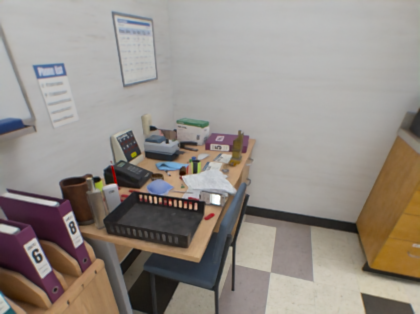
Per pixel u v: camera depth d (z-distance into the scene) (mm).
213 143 1744
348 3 1450
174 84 1988
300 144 1969
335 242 2147
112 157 1453
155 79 1725
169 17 1743
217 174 1322
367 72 1601
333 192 2111
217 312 1288
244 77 1818
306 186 2150
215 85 1905
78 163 1212
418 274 1680
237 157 1566
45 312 797
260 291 1710
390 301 1655
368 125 1764
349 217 2197
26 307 825
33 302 821
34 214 821
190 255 889
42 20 912
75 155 1185
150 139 1559
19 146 922
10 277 762
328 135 1875
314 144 1939
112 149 1438
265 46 1679
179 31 1773
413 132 1596
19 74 855
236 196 1112
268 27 1617
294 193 2219
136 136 1650
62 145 1103
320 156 1977
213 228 1026
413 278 1790
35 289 772
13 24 824
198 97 1992
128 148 1473
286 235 2219
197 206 1089
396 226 1536
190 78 1929
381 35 1486
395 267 1700
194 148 1807
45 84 968
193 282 1192
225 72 1836
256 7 1579
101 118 1303
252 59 1742
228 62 1794
